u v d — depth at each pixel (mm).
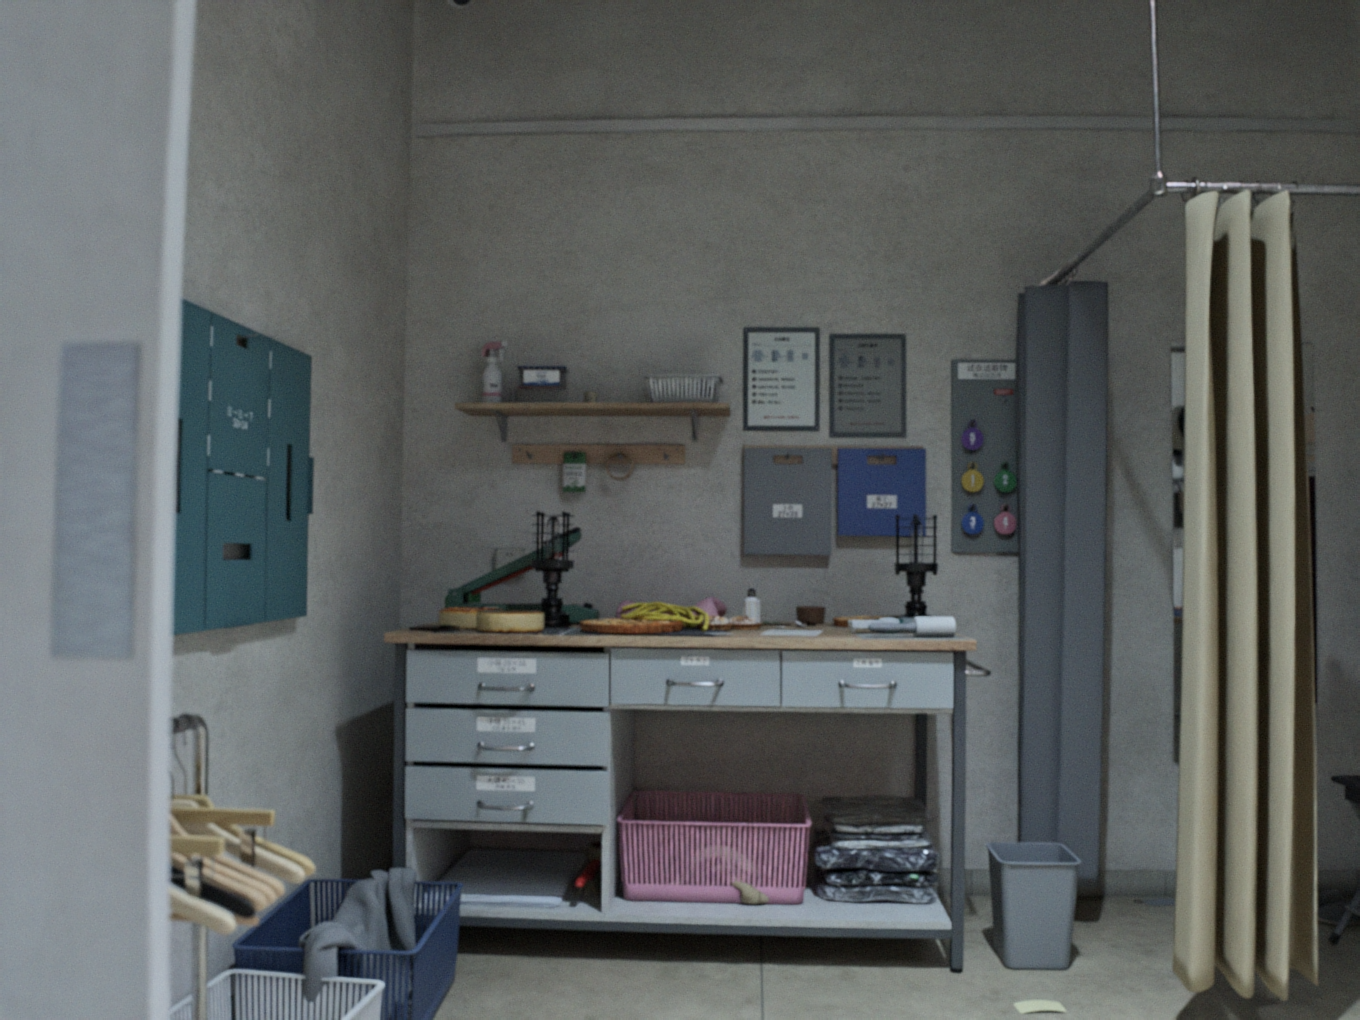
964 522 3545
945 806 3547
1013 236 3604
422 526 3684
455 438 3689
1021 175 3610
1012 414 3569
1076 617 3234
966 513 3565
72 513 1080
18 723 1075
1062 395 3322
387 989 2311
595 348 3672
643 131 3678
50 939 1066
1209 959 2424
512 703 2940
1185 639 2505
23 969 1065
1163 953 2979
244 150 2501
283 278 2729
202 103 2299
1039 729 3300
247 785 2542
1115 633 3536
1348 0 3567
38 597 1079
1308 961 2456
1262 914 2471
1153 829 3504
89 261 1091
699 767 3599
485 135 3718
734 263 3656
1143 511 3545
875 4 3661
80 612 1076
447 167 3727
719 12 3692
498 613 2984
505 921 2928
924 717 3513
